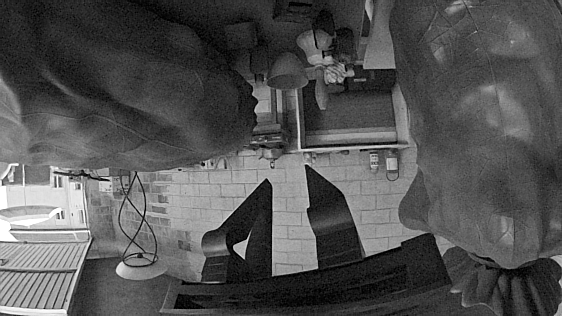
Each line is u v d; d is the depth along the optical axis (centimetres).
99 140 23.7
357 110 167.8
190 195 208.3
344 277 7.4
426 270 5.9
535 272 13.0
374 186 164.4
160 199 219.6
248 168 192.3
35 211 367.5
